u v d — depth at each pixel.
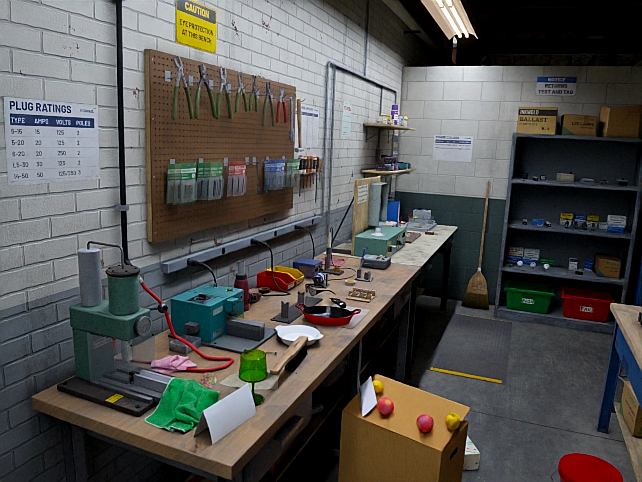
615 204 4.938
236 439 1.384
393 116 4.795
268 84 2.635
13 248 1.482
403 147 5.696
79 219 1.705
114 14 1.740
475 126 5.356
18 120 1.448
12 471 1.542
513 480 2.596
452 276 5.715
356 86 4.201
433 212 5.683
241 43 2.518
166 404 1.494
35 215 1.541
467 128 5.391
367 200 3.911
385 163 4.738
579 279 4.808
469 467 2.674
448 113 5.443
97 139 1.738
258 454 1.473
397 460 2.155
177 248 2.225
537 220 4.951
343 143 4.054
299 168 3.231
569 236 5.156
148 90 1.918
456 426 2.089
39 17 1.470
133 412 1.472
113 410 1.500
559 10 10.342
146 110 1.937
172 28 2.030
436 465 2.037
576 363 4.091
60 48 1.553
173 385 1.525
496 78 5.194
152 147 1.962
